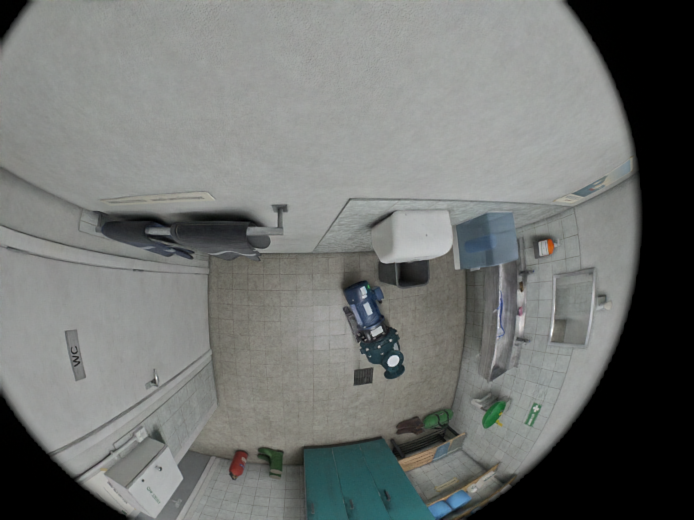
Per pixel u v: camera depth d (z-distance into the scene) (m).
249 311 1.882
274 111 0.252
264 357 1.765
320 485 0.792
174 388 1.006
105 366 0.530
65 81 0.112
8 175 0.191
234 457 1.256
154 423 0.651
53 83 0.102
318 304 1.903
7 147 0.125
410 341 1.781
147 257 1.043
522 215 0.776
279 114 0.258
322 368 1.736
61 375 0.269
